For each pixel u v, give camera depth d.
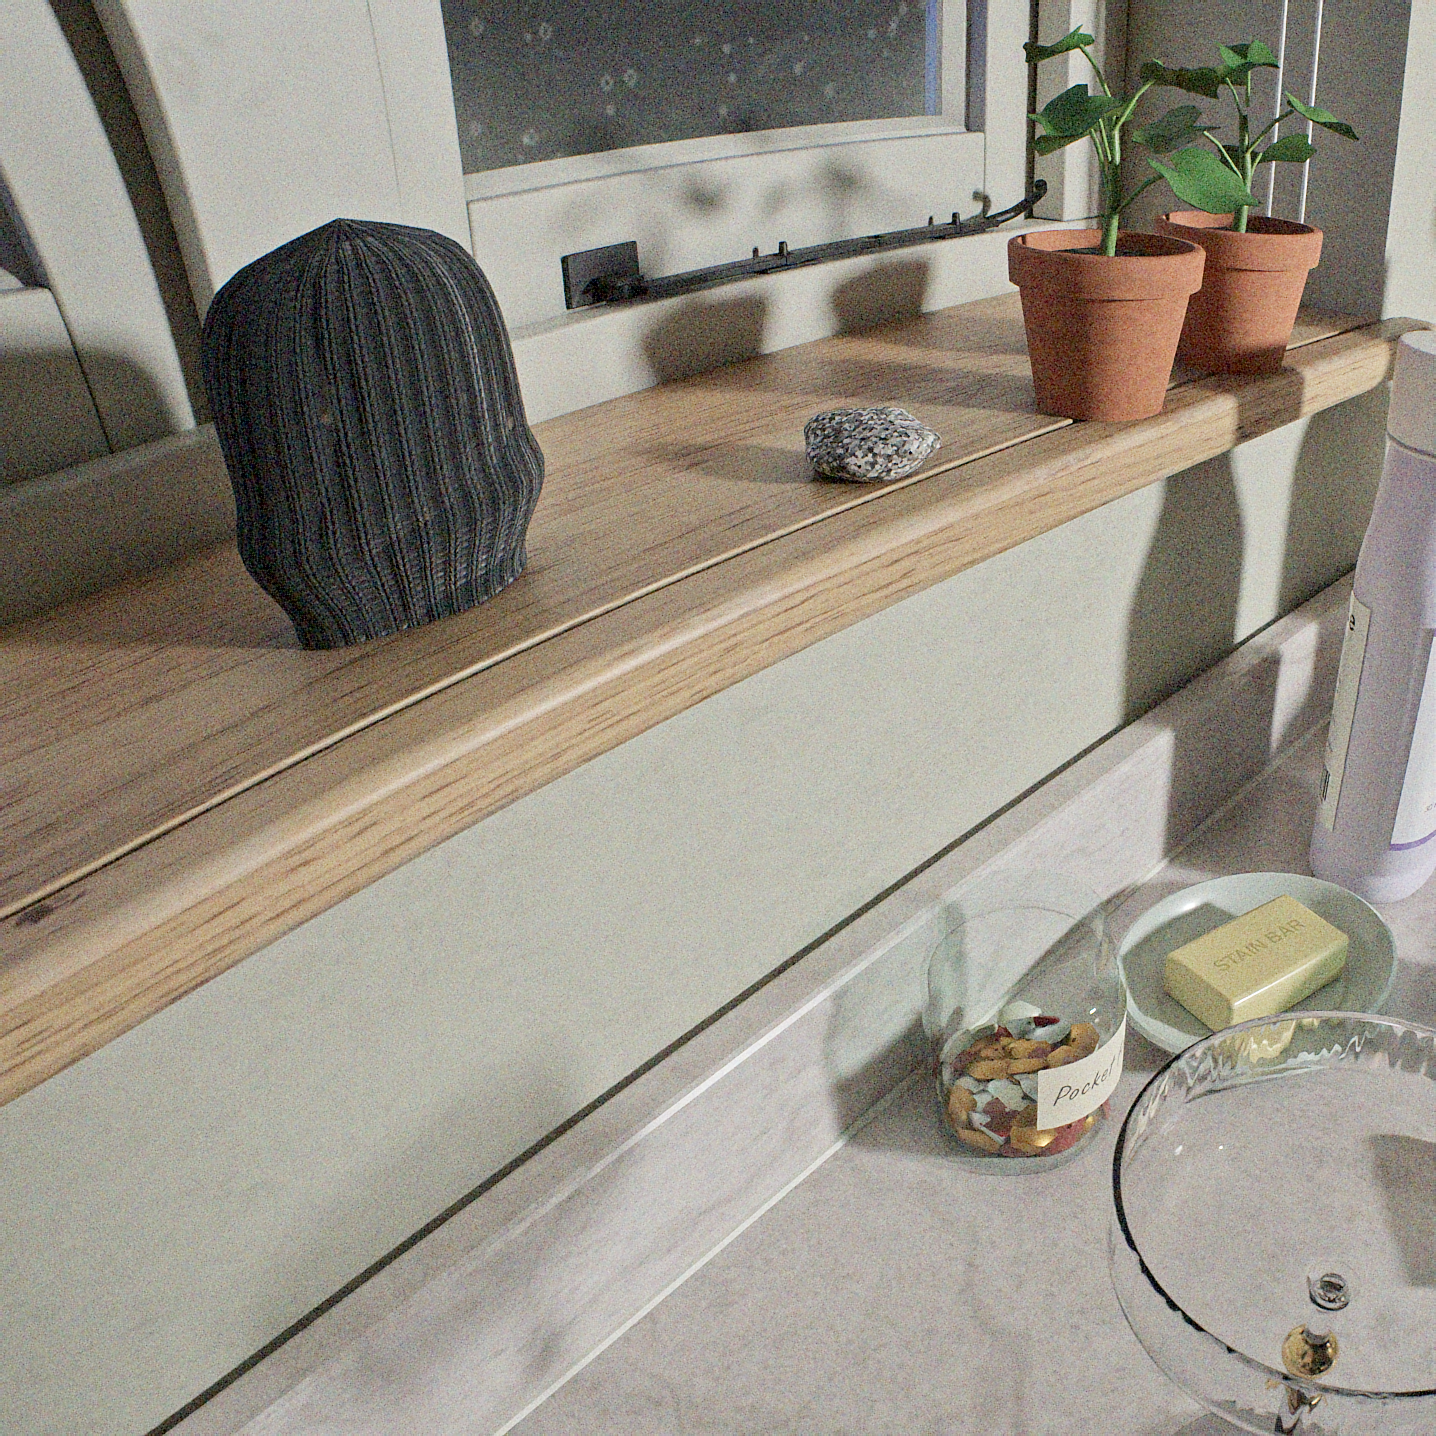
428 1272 0.317
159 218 0.316
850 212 0.560
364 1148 0.305
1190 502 0.549
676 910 0.379
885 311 0.576
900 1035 0.472
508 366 0.290
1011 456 0.412
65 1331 0.240
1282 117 0.465
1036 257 0.409
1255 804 0.656
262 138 0.312
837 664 0.399
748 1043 0.399
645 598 0.316
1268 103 0.606
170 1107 0.249
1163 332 0.432
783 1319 0.399
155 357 0.332
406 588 0.290
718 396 0.469
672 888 0.374
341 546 0.267
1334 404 0.574
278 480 0.253
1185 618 0.588
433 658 0.287
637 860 0.357
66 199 0.295
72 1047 0.200
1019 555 0.458
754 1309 0.401
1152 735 0.562
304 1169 0.289
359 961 0.285
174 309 0.331
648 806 0.353
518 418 0.299
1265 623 0.667
